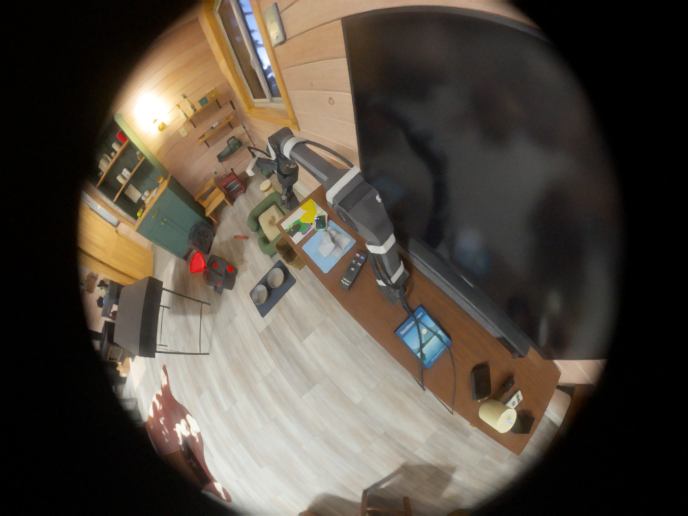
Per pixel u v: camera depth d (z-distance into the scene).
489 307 0.426
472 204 0.279
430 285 0.601
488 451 0.457
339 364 1.008
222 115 1.336
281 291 1.297
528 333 0.300
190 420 0.694
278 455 0.654
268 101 0.987
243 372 1.002
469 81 0.133
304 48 0.360
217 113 1.271
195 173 1.480
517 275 0.265
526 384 0.323
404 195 0.435
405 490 0.440
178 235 1.377
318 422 0.811
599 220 0.067
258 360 1.050
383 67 0.203
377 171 0.451
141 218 0.871
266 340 1.125
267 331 1.158
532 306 0.255
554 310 0.194
